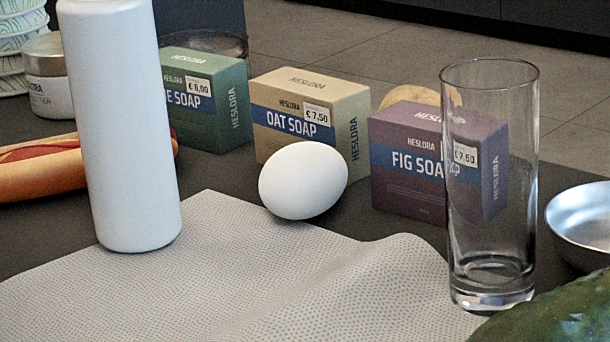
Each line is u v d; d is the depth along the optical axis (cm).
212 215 65.8
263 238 62.5
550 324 40.7
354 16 384.6
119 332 54.4
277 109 69.2
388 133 62.2
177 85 74.5
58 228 66.1
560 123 281.3
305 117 67.4
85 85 57.6
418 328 52.6
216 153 74.6
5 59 87.8
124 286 58.7
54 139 71.5
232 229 63.9
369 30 368.0
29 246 64.2
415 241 57.4
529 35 341.2
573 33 330.0
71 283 59.5
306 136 68.1
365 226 63.1
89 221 66.6
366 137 68.3
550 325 40.7
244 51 240.6
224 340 51.5
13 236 65.6
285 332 51.2
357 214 64.6
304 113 67.3
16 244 64.6
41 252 63.4
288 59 346.7
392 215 64.1
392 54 342.9
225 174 71.4
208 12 270.6
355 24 375.6
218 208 66.6
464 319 53.1
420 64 332.1
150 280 59.1
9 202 69.1
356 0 386.1
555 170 67.9
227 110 73.8
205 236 63.3
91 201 61.5
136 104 58.1
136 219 60.6
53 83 81.7
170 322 55.0
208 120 73.8
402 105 64.0
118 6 55.9
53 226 66.4
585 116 284.2
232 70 73.4
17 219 67.7
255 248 61.5
